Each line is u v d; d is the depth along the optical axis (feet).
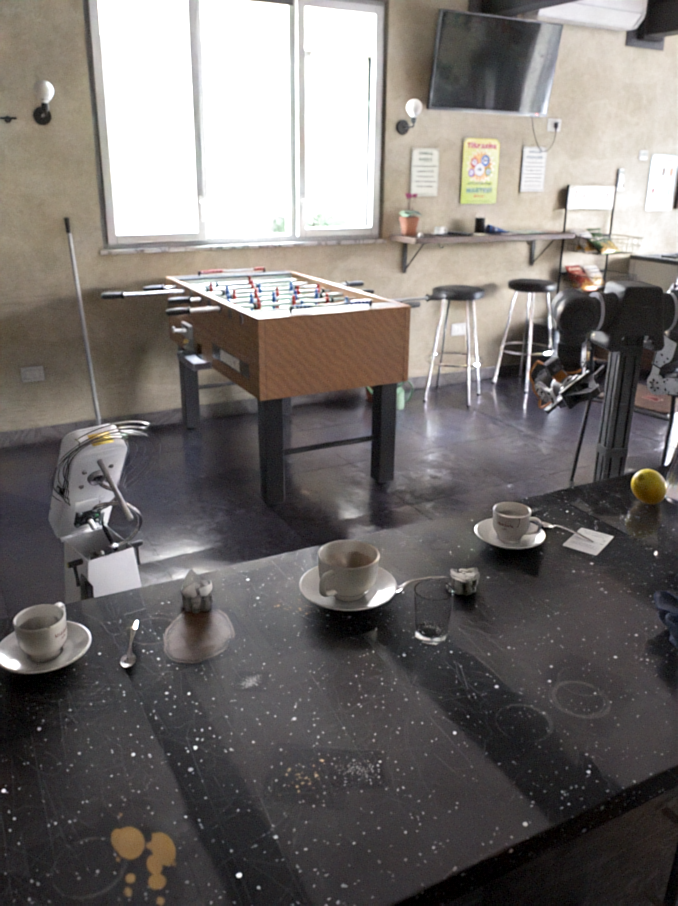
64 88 12.822
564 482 12.943
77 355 14.340
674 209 20.375
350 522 11.412
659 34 17.605
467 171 16.976
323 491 12.473
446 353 17.744
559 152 18.024
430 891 2.186
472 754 2.678
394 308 11.579
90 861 2.237
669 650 3.266
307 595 3.544
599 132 18.390
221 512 11.680
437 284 17.597
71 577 7.230
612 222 19.250
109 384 14.798
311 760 2.643
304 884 2.179
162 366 15.180
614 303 6.279
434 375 18.343
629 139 18.894
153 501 12.023
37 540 10.736
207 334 12.681
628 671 3.128
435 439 14.885
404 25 15.258
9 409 14.070
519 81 16.501
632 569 3.927
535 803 2.470
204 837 2.329
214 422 15.695
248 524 11.307
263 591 3.689
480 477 13.107
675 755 2.675
